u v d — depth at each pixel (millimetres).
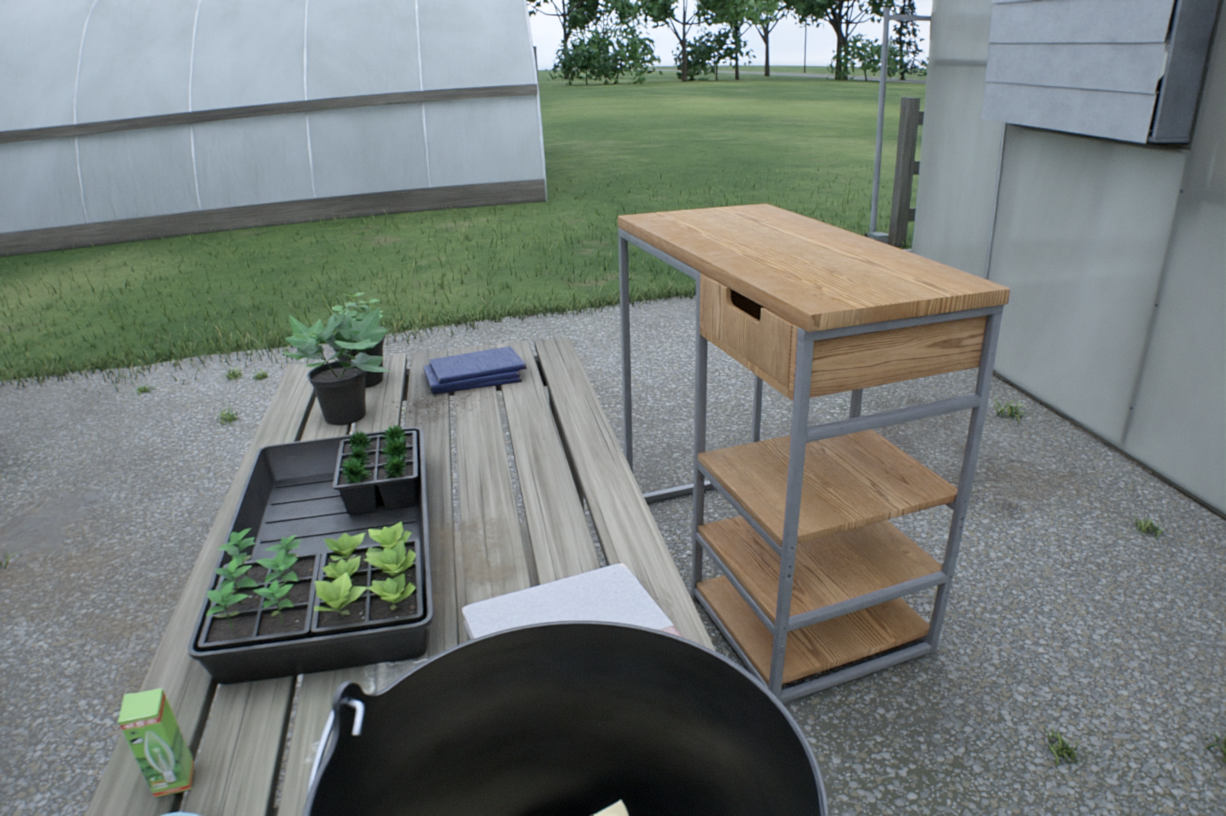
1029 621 2059
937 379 3648
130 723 677
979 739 1698
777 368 1548
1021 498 2649
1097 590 2160
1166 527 2432
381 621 884
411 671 585
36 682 1906
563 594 983
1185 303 2533
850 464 1944
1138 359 2778
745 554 1986
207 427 3376
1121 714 1726
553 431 1470
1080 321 3064
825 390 1535
